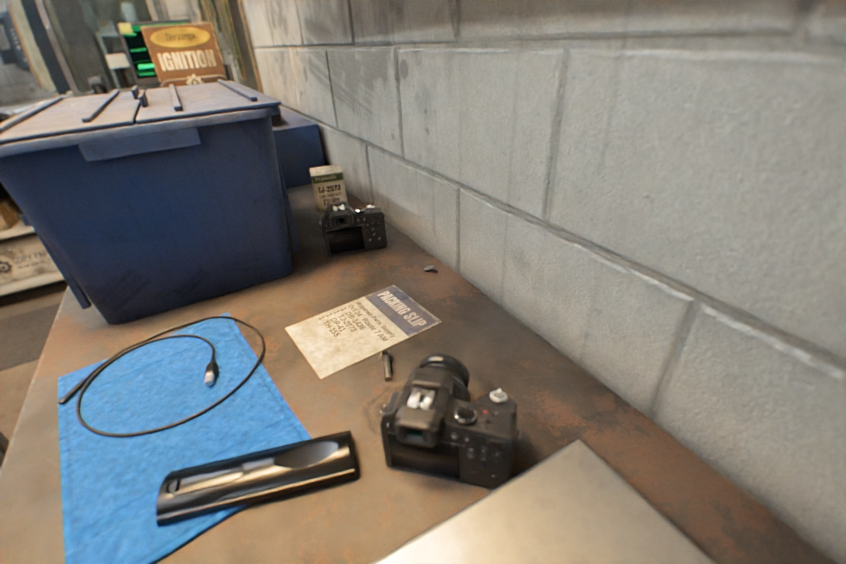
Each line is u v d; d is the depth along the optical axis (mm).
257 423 472
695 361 400
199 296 703
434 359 449
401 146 817
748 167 310
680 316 398
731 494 379
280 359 572
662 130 358
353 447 444
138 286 643
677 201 366
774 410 348
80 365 581
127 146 529
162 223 613
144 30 1282
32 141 480
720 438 401
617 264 448
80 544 363
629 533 302
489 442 360
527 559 291
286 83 1470
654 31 338
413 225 884
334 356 571
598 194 439
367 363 556
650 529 304
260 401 501
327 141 1247
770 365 340
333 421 475
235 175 629
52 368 579
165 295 672
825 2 243
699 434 421
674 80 337
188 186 604
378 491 400
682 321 400
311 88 1224
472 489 397
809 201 284
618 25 362
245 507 392
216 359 571
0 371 1900
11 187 505
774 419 351
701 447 424
